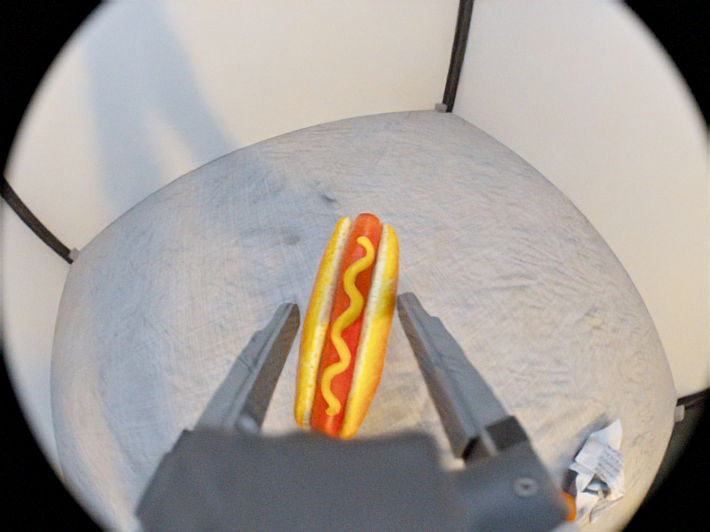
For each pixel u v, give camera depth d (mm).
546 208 321
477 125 506
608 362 160
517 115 374
